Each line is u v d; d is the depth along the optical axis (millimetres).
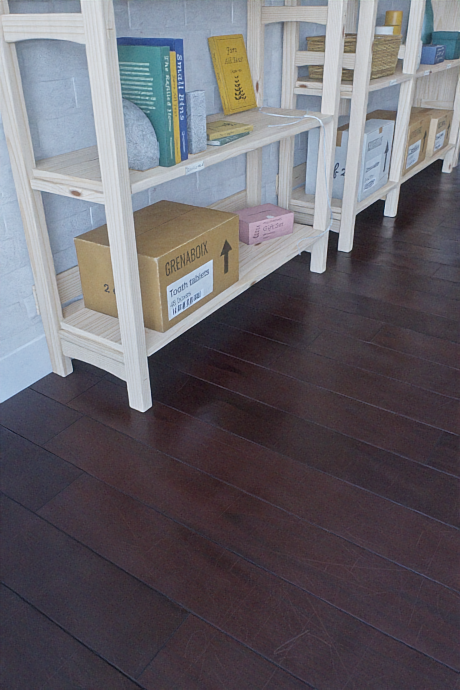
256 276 1525
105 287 1297
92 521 1009
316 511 1025
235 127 1339
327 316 1646
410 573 911
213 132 1291
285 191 2080
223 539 974
